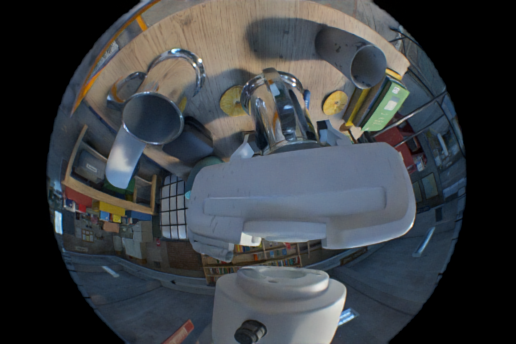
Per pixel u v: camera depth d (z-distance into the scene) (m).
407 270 0.812
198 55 0.122
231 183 0.106
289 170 0.090
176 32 0.069
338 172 0.074
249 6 0.057
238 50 0.130
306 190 0.078
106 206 0.756
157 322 0.821
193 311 1.738
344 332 0.536
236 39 0.111
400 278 0.812
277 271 0.084
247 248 3.086
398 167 0.051
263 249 3.260
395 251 1.885
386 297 0.620
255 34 0.106
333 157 0.080
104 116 0.118
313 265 2.940
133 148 0.143
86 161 0.531
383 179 0.057
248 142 0.139
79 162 0.404
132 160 0.140
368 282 1.314
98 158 0.753
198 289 2.813
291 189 0.083
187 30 0.074
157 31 0.050
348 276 1.999
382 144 0.066
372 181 0.060
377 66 0.078
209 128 0.287
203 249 0.099
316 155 0.087
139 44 0.052
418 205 1.921
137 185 1.747
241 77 0.181
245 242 0.093
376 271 1.725
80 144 0.383
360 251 2.044
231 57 0.140
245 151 0.142
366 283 1.326
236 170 0.111
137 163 0.157
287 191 0.083
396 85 0.098
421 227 1.372
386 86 0.121
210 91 0.194
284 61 0.156
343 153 0.078
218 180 0.114
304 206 0.076
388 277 1.172
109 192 1.735
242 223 0.084
